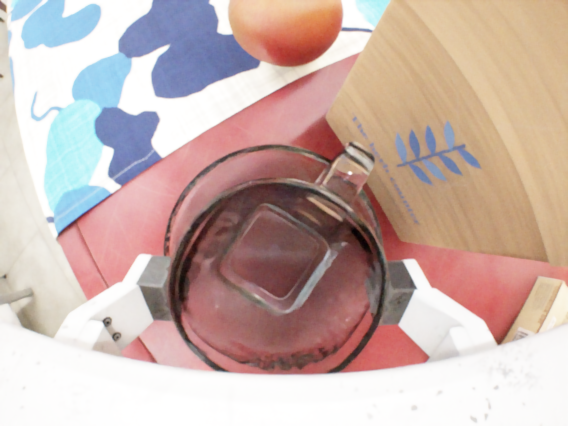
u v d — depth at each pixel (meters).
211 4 0.175
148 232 0.168
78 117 0.167
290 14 0.113
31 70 0.162
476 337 0.058
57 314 1.028
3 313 0.847
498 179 0.068
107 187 0.166
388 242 0.174
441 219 0.113
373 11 0.180
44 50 0.165
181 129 0.170
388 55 0.084
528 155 0.053
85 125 0.167
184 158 0.171
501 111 0.055
